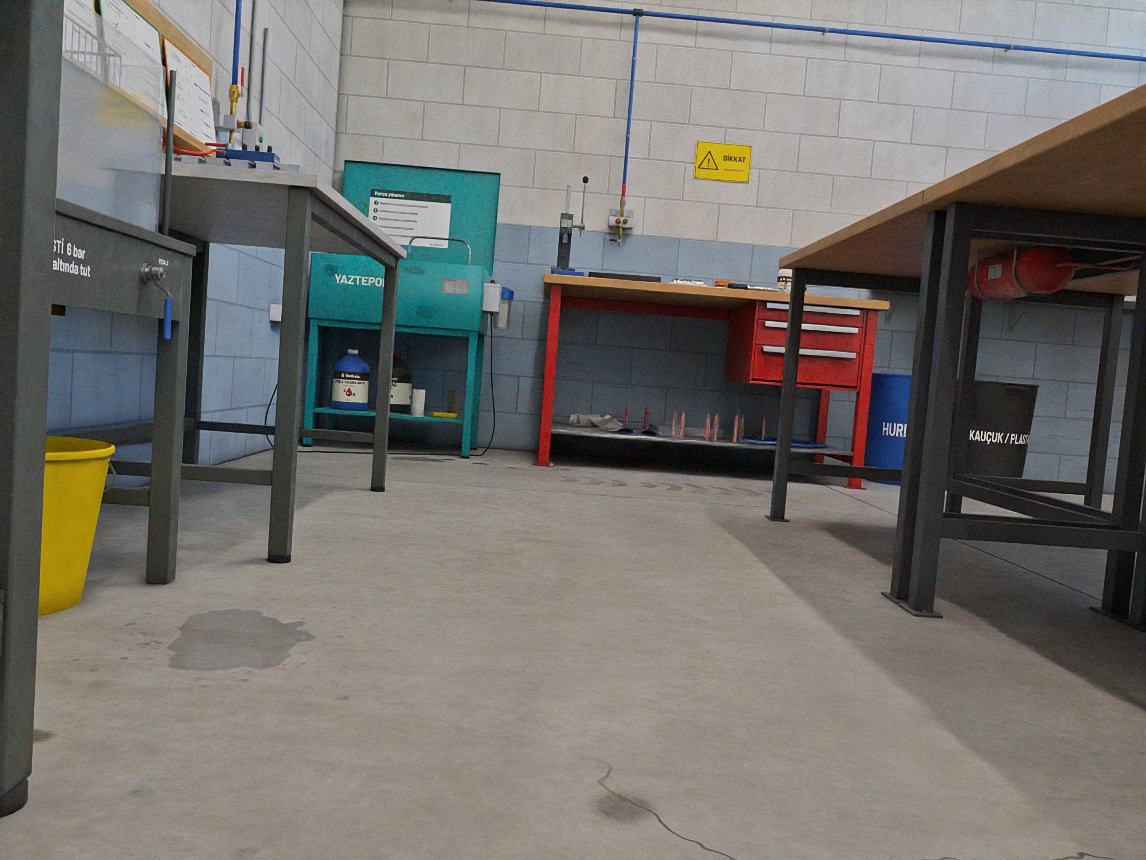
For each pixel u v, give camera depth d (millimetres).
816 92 4922
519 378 4967
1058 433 5080
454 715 1167
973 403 4691
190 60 2820
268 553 1923
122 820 851
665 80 4893
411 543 2240
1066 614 2015
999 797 1048
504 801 946
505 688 1279
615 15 4863
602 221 4929
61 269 1242
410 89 4854
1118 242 1904
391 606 1657
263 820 871
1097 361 5062
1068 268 2170
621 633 1597
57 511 1429
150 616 1486
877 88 4931
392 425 4962
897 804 1010
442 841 858
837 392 5027
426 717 1153
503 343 4953
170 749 1007
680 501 3405
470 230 4834
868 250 2583
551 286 4245
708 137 4919
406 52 4841
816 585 2116
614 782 1010
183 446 3032
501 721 1159
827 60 4913
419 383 4952
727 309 4893
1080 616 2006
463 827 887
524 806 939
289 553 1947
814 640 1648
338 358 4781
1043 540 1920
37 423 844
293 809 896
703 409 5010
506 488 3400
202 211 2334
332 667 1311
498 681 1306
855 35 4909
